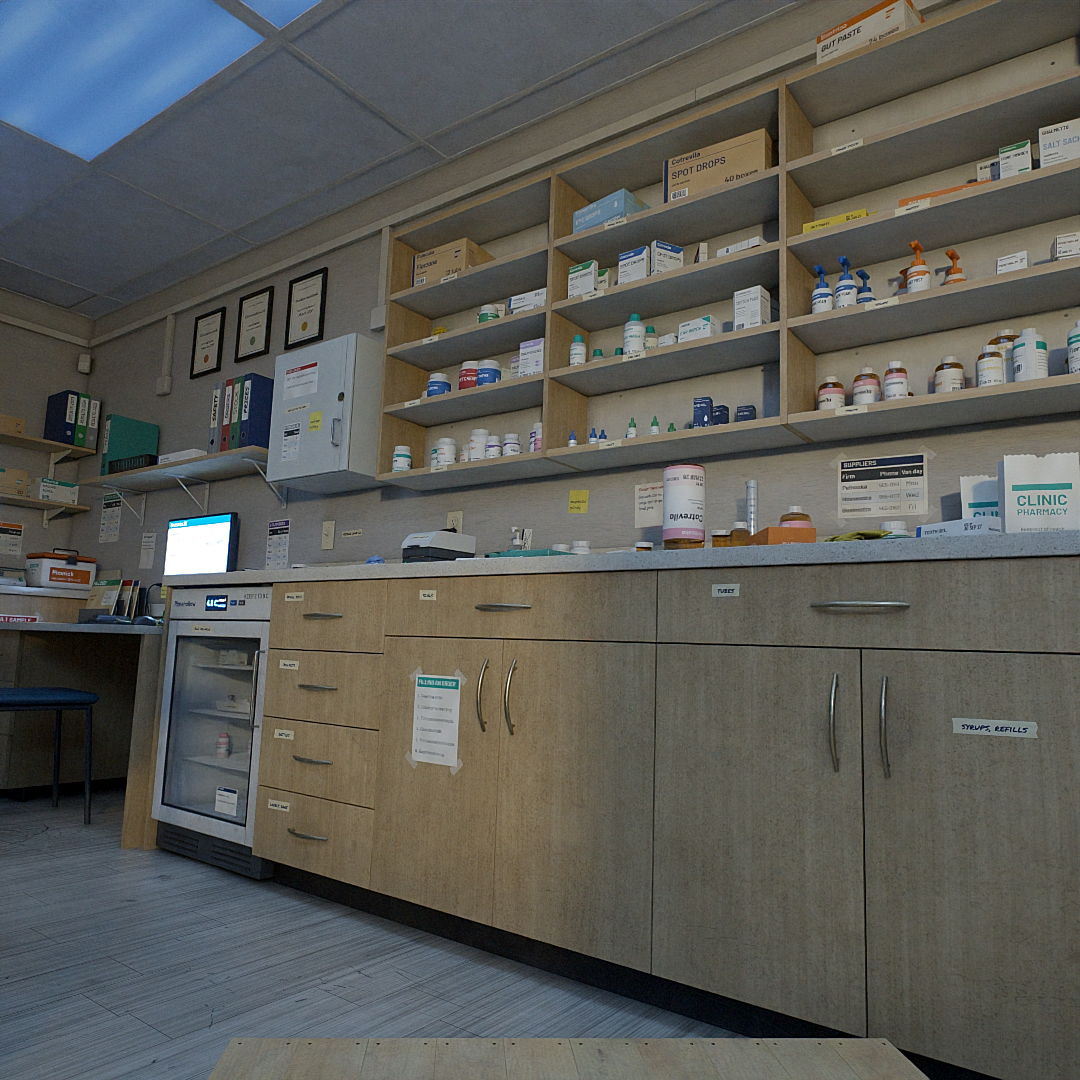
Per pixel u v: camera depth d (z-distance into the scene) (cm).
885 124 212.6
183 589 278.3
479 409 277.1
